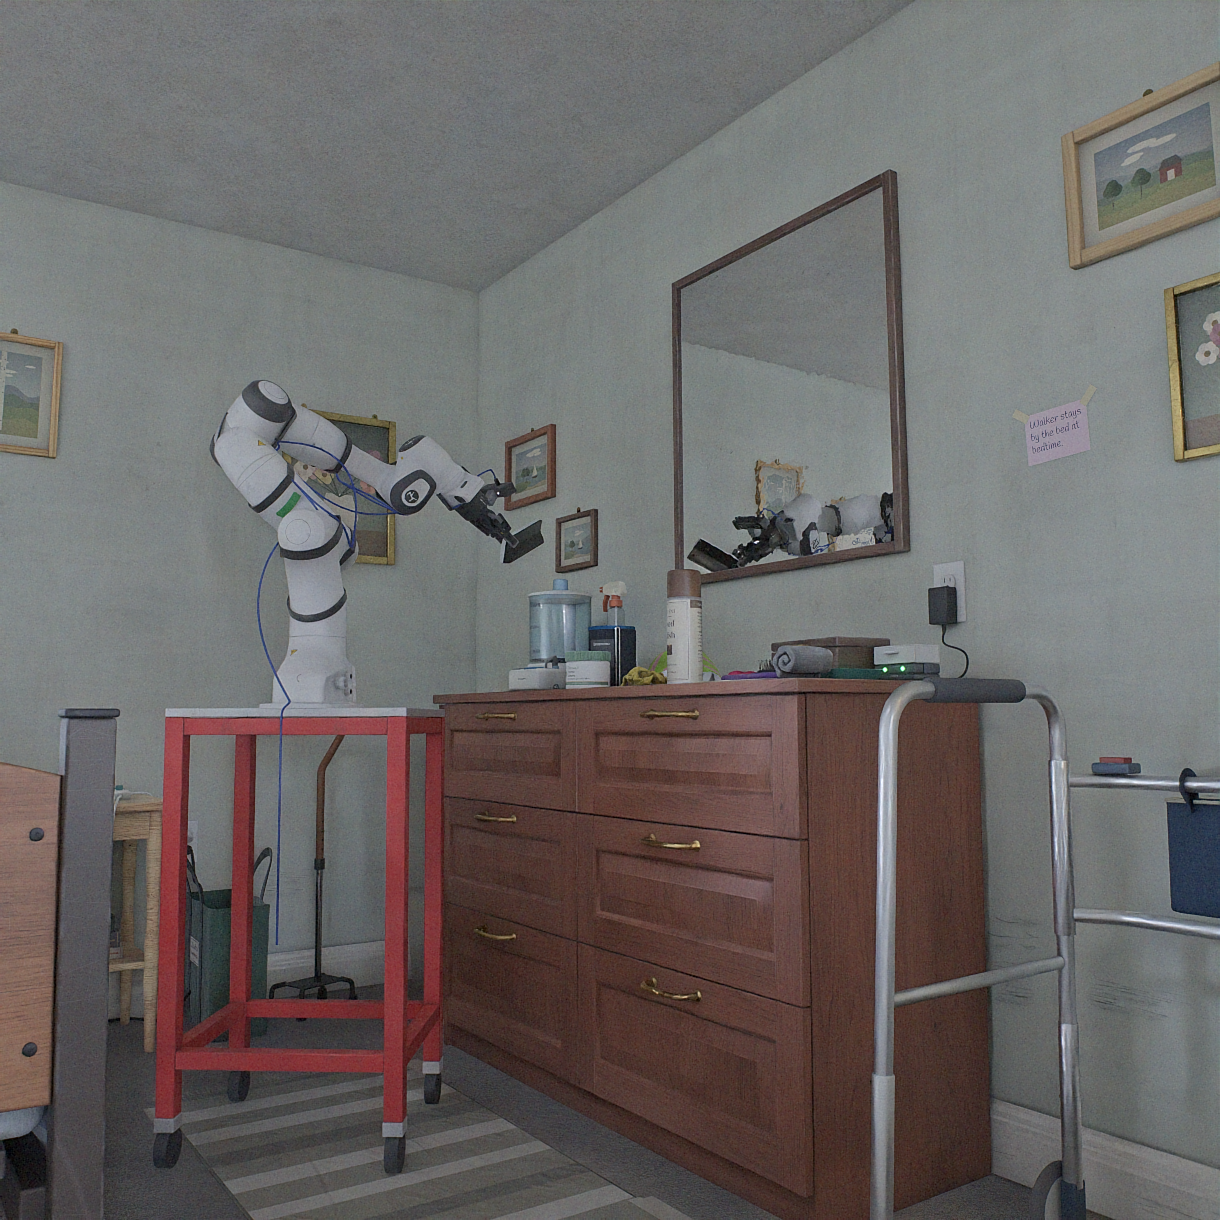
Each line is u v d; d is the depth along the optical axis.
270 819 3.198
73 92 2.510
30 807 0.936
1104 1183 1.737
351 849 3.329
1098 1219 1.722
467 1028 2.567
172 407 3.135
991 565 1.996
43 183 2.940
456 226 3.234
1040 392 1.929
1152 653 1.737
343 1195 1.821
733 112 2.626
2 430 2.874
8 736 2.831
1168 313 1.721
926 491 2.127
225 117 2.629
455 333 3.678
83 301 3.021
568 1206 1.780
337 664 2.133
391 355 3.539
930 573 2.110
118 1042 2.709
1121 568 1.788
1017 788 1.928
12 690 2.845
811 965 1.701
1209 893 1.527
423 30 2.301
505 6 2.224
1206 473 1.680
